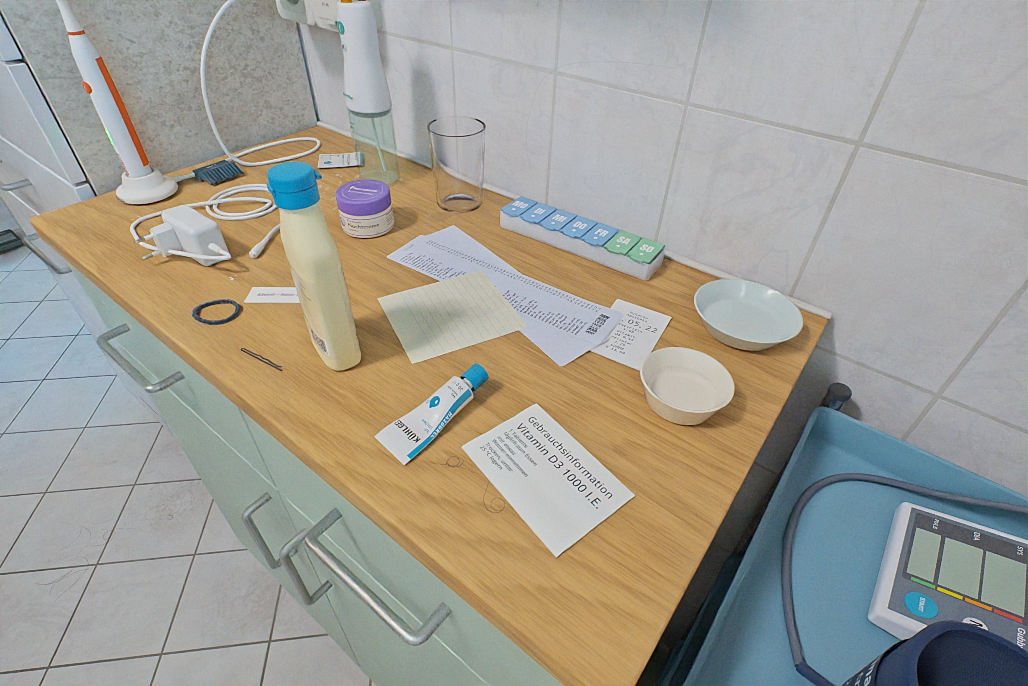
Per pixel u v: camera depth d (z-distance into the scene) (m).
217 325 0.494
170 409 0.775
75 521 1.257
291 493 0.548
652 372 0.444
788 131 0.472
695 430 0.413
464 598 0.335
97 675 1.021
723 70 0.479
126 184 0.655
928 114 0.407
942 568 0.429
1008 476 0.505
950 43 0.380
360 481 0.372
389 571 0.460
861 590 0.444
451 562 0.330
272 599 1.134
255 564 1.189
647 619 0.307
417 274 0.564
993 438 0.496
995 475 0.512
